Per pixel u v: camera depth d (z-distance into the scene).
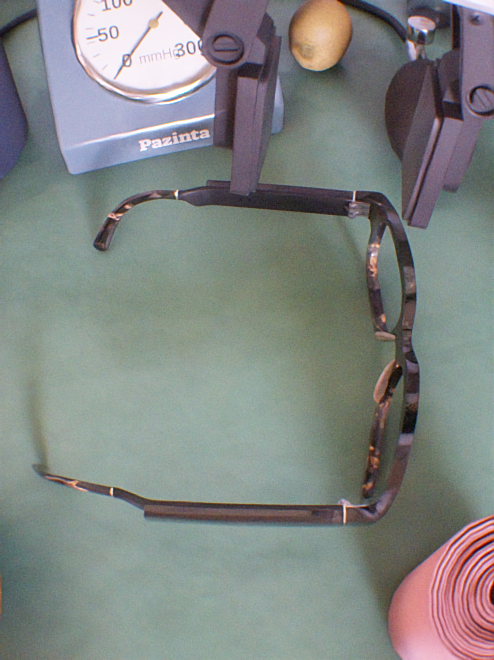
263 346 0.281
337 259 0.305
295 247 0.310
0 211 0.334
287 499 0.243
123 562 0.231
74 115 0.326
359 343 0.279
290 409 0.264
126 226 0.322
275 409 0.264
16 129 0.346
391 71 0.387
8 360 0.282
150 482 0.249
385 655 0.205
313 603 0.219
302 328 0.285
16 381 0.276
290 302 0.293
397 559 0.226
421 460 0.248
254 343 0.282
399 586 0.214
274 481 0.247
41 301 0.300
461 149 0.156
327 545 0.232
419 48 0.347
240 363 0.277
